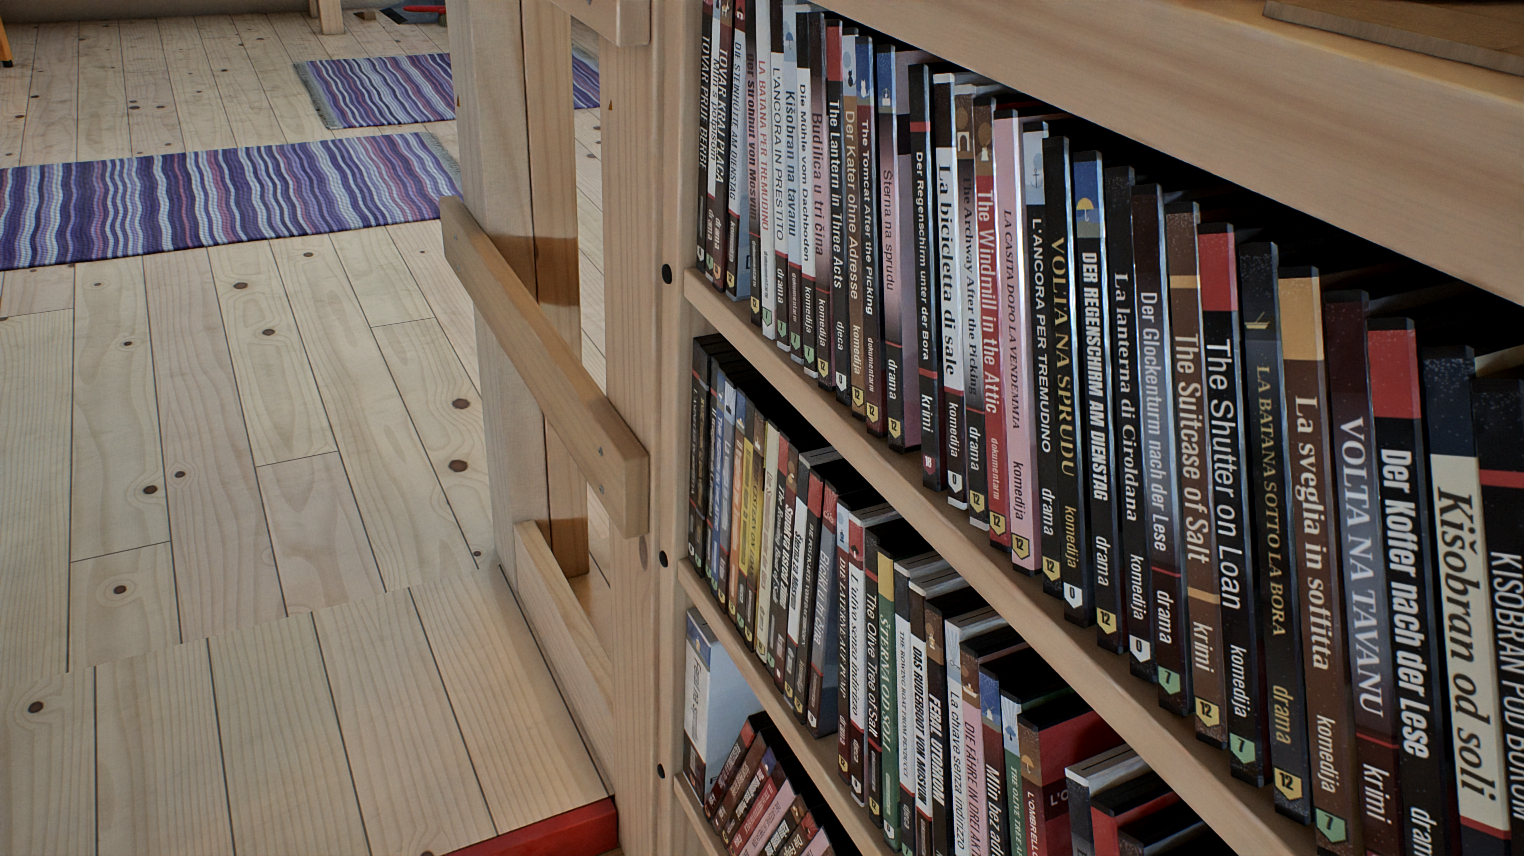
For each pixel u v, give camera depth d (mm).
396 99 3181
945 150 463
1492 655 295
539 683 1291
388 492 1591
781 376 626
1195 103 308
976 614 541
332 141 2844
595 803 1153
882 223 517
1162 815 456
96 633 1321
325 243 2317
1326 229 348
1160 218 365
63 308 2011
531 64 1095
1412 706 317
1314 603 341
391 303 2099
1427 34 270
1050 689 503
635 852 1122
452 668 1304
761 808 820
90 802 1120
